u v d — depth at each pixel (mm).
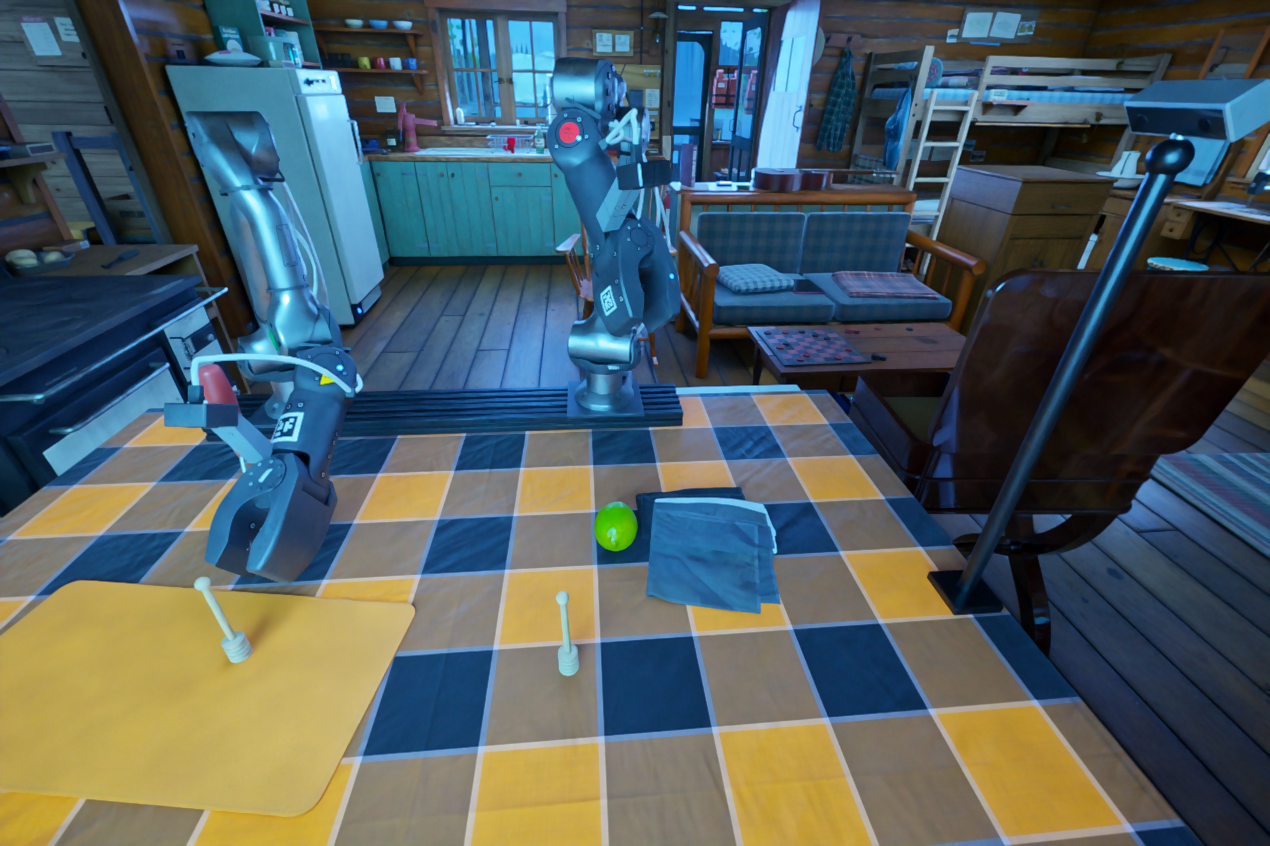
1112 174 4380
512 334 3549
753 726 521
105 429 1445
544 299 4138
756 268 3124
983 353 970
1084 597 1763
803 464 891
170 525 740
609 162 673
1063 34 4892
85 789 462
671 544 711
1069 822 457
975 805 467
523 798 465
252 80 2829
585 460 889
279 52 3032
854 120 5079
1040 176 2733
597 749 500
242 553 588
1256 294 913
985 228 2936
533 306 4001
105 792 460
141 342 1472
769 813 459
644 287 708
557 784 474
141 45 2654
